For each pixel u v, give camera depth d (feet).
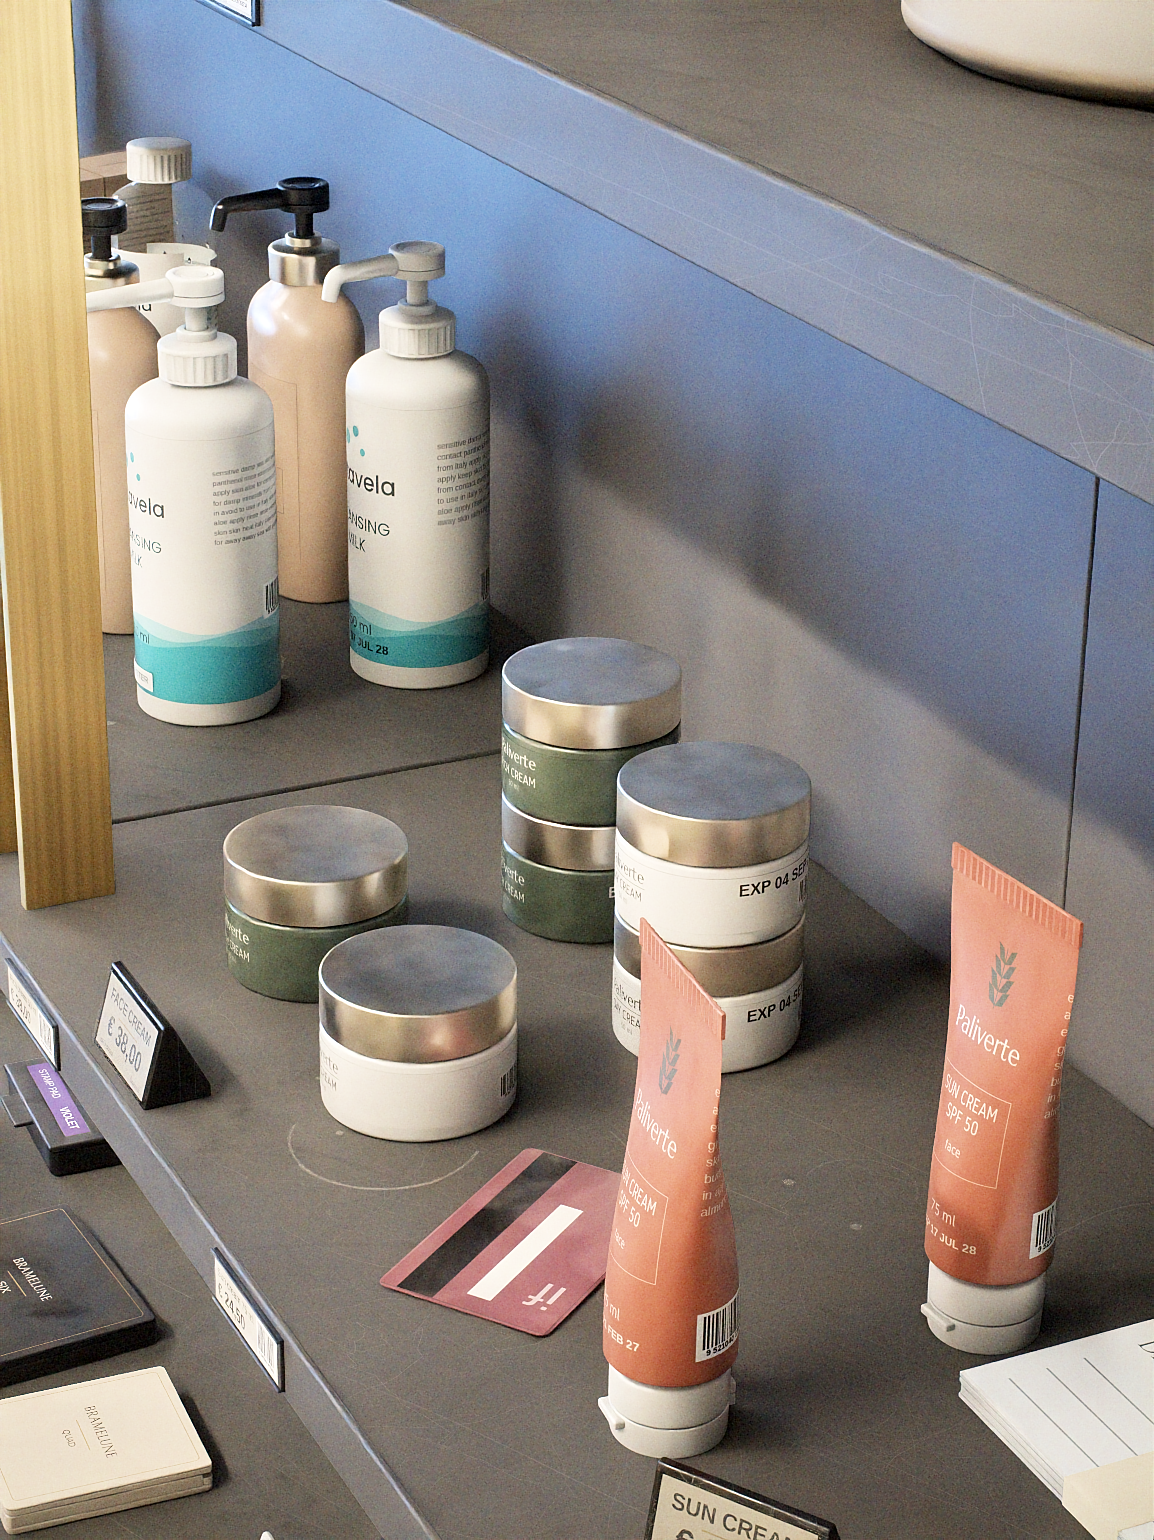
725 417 3.867
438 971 3.271
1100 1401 2.818
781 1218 3.131
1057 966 2.761
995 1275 2.884
